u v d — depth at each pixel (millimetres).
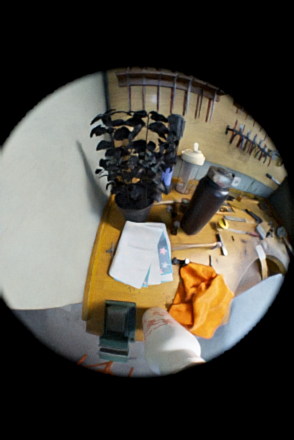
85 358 368
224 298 173
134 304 197
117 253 275
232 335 411
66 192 157
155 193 183
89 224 260
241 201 439
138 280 240
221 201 185
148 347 57
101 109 199
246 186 464
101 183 328
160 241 304
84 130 163
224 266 246
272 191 399
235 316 581
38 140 67
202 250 290
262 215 389
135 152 186
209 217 237
